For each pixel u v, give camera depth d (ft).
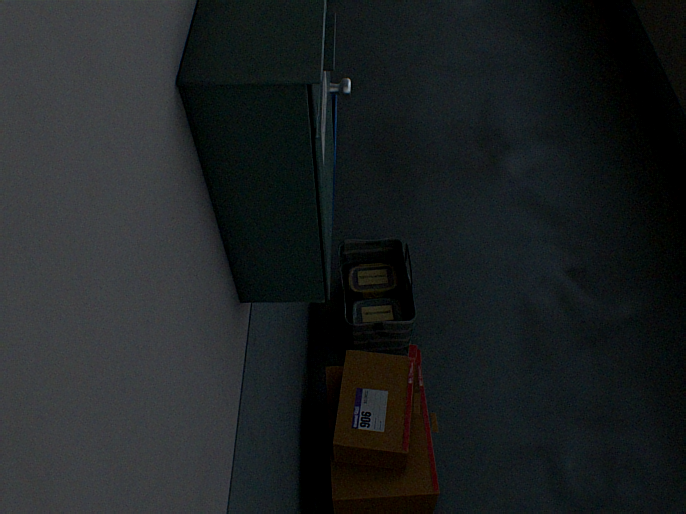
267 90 1.760
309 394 5.996
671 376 5.965
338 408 4.795
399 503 4.920
